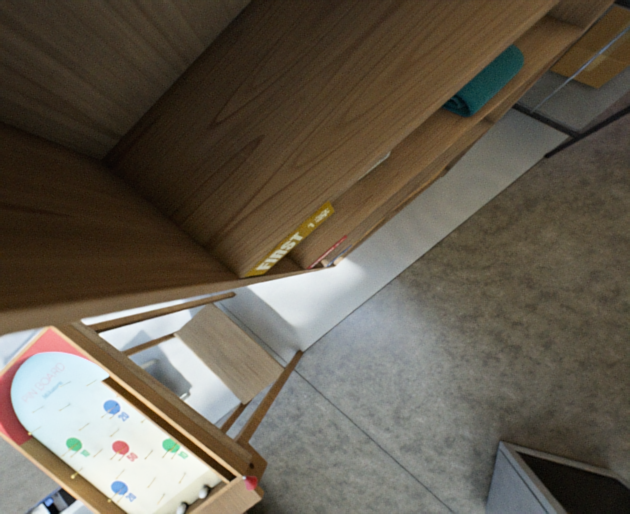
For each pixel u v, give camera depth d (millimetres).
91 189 213
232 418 1079
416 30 231
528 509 901
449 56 223
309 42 253
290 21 259
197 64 280
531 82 604
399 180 515
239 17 273
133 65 248
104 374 641
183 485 638
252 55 266
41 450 660
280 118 254
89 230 158
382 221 1217
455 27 223
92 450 659
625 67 873
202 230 264
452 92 228
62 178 197
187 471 634
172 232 245
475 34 219
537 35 480
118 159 295
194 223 266
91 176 239
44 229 132
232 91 268
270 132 255
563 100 1001
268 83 259
